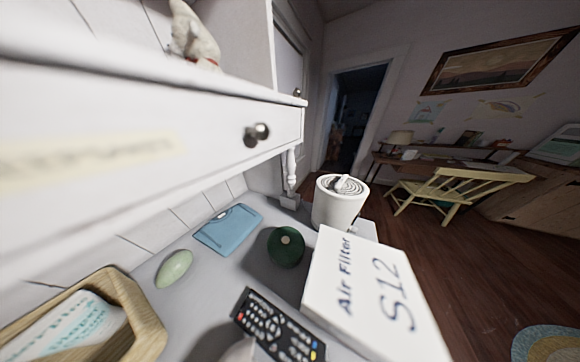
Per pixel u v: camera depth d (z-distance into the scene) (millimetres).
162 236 334
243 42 250
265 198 546
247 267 292
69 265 217
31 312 179
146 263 310
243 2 214
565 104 885
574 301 659
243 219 407
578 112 878
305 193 1711
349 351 182
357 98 4993
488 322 606
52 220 54
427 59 1060
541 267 805
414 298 133
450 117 1176
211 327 209
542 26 786
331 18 1172
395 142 1189
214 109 103
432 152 1378
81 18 176
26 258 50
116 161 65
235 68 290
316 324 207
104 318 196
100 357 185
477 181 1008
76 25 174
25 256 50
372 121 1477
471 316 626
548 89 885
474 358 520
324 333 198
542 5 756
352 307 128
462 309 649
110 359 183
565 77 836
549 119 944
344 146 4281
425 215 1254
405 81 1188
